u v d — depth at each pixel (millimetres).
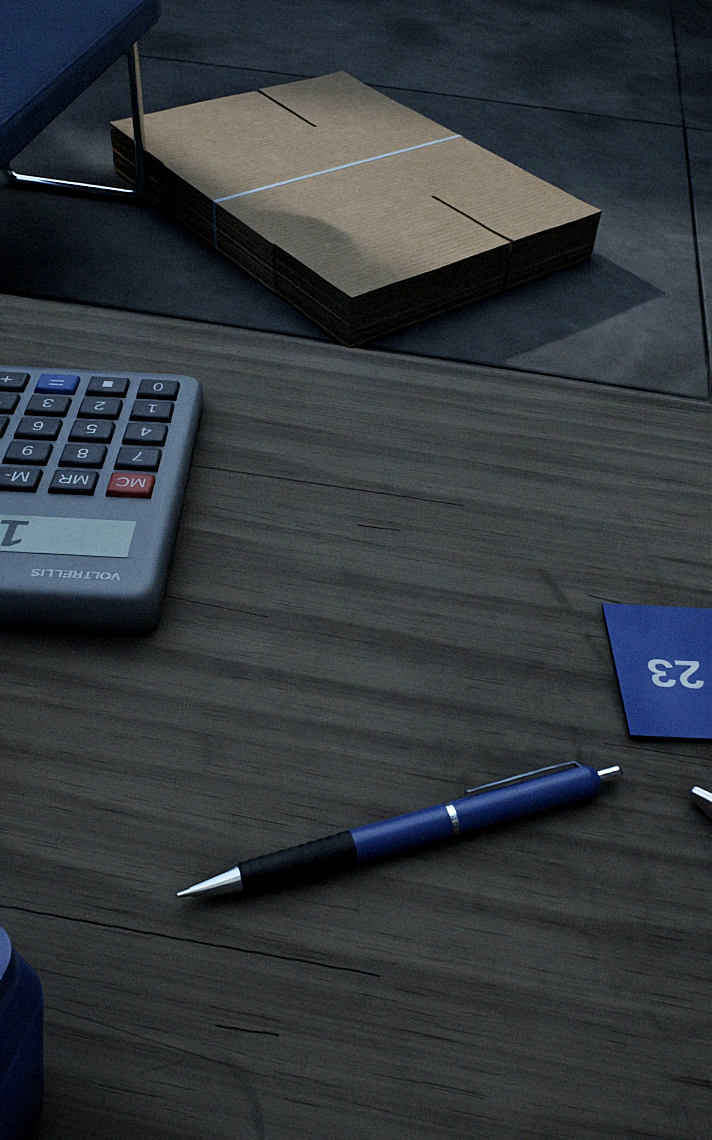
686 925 301
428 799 326
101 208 2268
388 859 311
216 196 2102
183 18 3196
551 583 398
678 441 468
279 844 312
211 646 366
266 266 2026
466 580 397
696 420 481
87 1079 261
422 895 303
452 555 406
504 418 472
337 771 332
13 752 329
